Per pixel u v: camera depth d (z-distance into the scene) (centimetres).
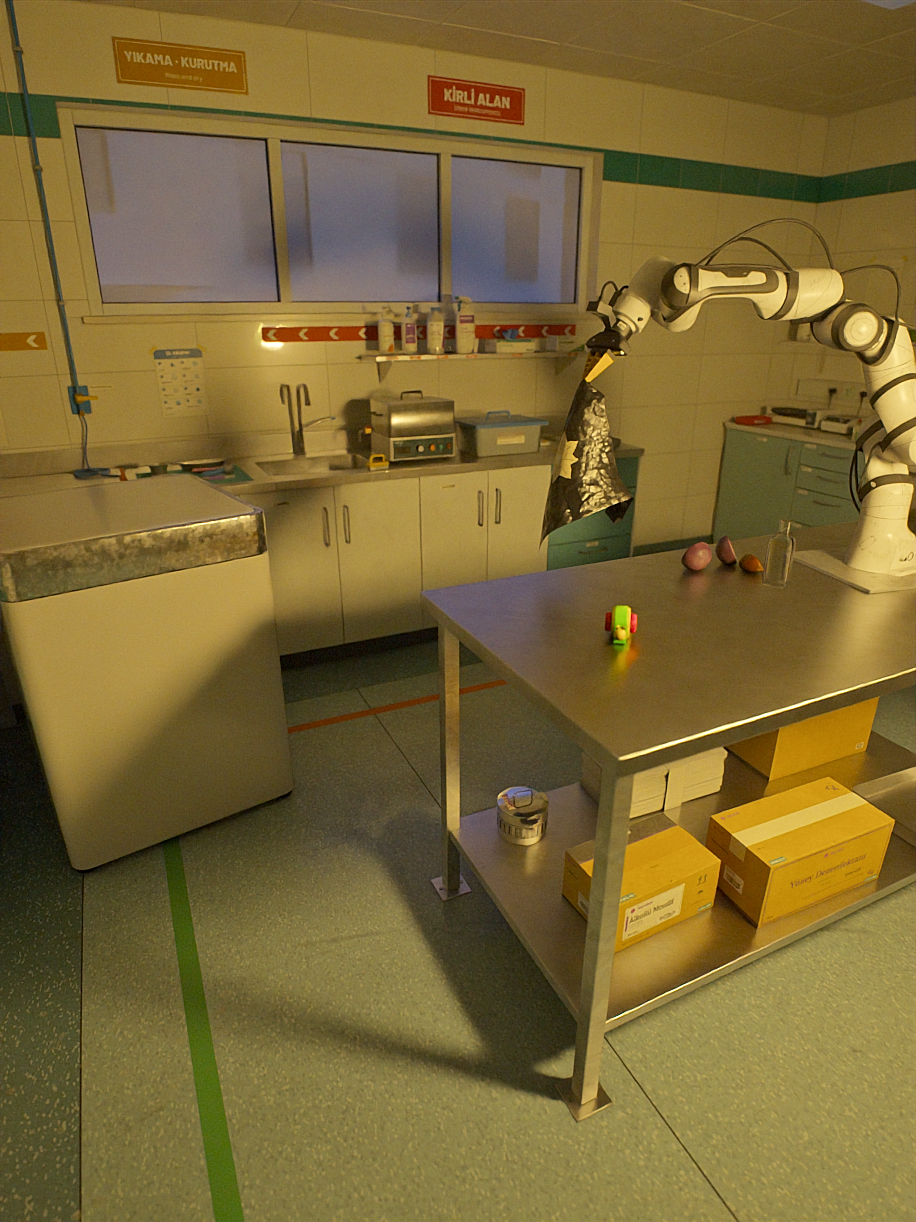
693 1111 145.5
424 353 362.6
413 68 320.1
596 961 130.6
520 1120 144.3
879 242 409.3
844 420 412.8
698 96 382.5
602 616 159.3
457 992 173.1
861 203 414.7
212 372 330.1
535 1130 142.4
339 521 314.9
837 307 161.9
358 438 337.8
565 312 404.4
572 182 383.5
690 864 162.8
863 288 423.5
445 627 163.0
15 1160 135.9
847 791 180.9
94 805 203.3
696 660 138.5
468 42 313.0
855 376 438.5
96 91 275.5
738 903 167.6
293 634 324.4
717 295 157.9
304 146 324.4
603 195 379.9
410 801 243.1
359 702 306.4
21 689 196.9
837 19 282.5
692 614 160.1
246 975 177.6
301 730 285.5
